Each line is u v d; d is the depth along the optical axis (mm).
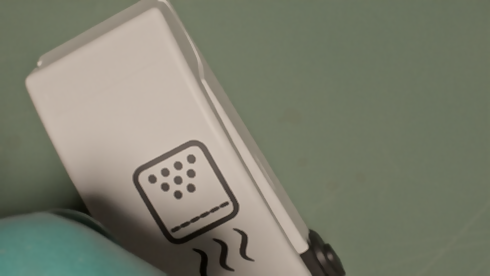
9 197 230
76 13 211
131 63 190
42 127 222
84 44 194
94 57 191
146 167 190
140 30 190
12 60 214
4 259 60
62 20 211
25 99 219
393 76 226
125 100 190
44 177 228
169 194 191
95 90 191
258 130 229
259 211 192
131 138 190
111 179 191
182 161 190
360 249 248
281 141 231
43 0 208
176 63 188
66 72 192
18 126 222
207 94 194
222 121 195
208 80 206
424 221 246
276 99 225
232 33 217
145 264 69
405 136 234
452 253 251
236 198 191
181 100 188
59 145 192
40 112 193
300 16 217
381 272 252
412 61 225
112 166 191
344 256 248
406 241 248
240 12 215
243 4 214
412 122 232
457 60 226
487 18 221
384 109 230
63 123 192
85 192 192
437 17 220
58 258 60
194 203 191
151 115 189
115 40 191
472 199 244
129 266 66
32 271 59
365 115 230
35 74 194
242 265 196
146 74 189
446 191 242
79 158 191
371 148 234
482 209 246
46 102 193
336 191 239
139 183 191
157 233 193
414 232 247
